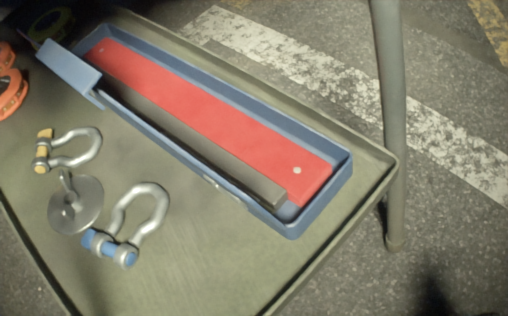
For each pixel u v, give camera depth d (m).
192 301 0.408
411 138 0.745
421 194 0.680
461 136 0.724
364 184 0.445
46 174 0.542
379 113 0.790
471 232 0.620
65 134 0.554
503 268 0.569
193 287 0.416
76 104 0.610
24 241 0.467
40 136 0.552
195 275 0.424
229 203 0.464
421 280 0.598
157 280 0.427
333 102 0.827
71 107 0.609
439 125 0.748
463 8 0.926
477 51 0.836
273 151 0.466
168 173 0.503
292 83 0.876
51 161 0.530
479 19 0.894
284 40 0.956
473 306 0.550
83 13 0.767
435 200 0.668
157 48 0.587
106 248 0.437
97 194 0.501
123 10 0.698
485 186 0.658
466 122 0.740
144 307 0.412
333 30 0.949
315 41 0.937
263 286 0.404
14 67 0.720
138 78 0.580
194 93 0.540
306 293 0.628
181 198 0.480
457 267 0.594
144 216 0.475
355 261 0.641
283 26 0.988
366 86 0.834
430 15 0.927
